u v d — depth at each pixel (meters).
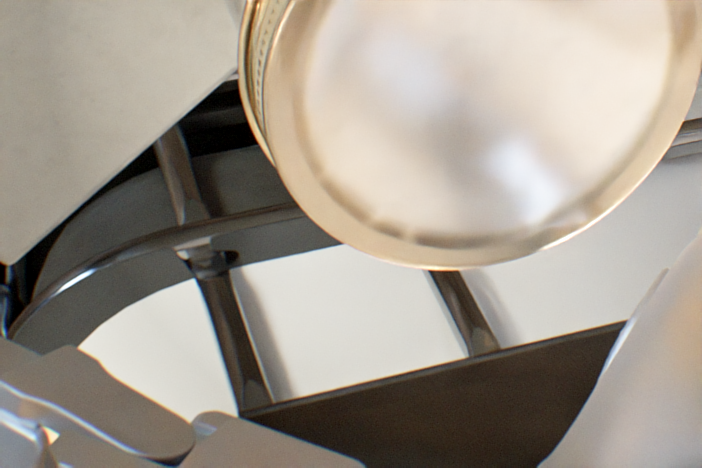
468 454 1.030
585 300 1.212
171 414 0.234
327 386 1.140
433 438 1.043
